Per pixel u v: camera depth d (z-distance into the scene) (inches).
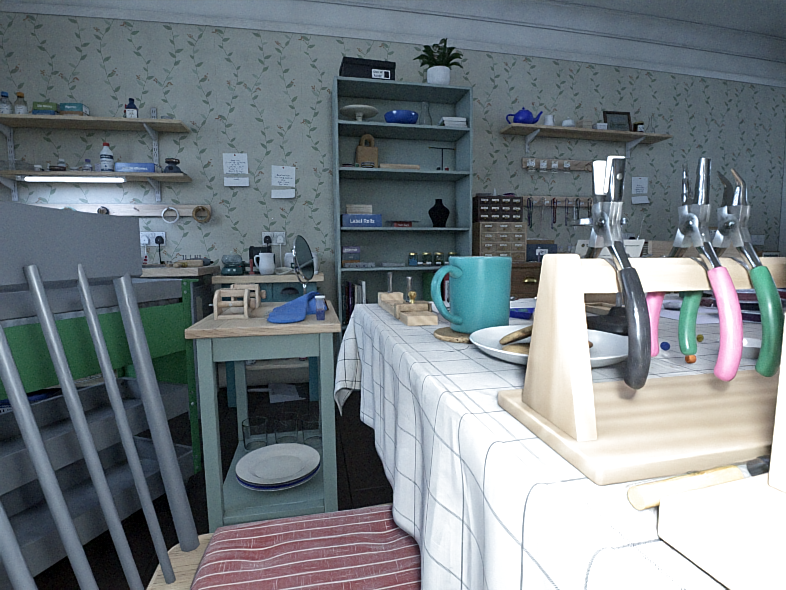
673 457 7.57
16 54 90.96
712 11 114.54
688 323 11.05
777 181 138.51
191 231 102.44
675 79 126.37
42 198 94.97
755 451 7.92
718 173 9.85
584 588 5.78
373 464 67.22
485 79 113.96
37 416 51.03
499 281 19.77
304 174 106.66
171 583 19.84
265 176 104.75
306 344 38.59
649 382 11.97
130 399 61.67
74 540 14.09
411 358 16.67
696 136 129.93
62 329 41.55
